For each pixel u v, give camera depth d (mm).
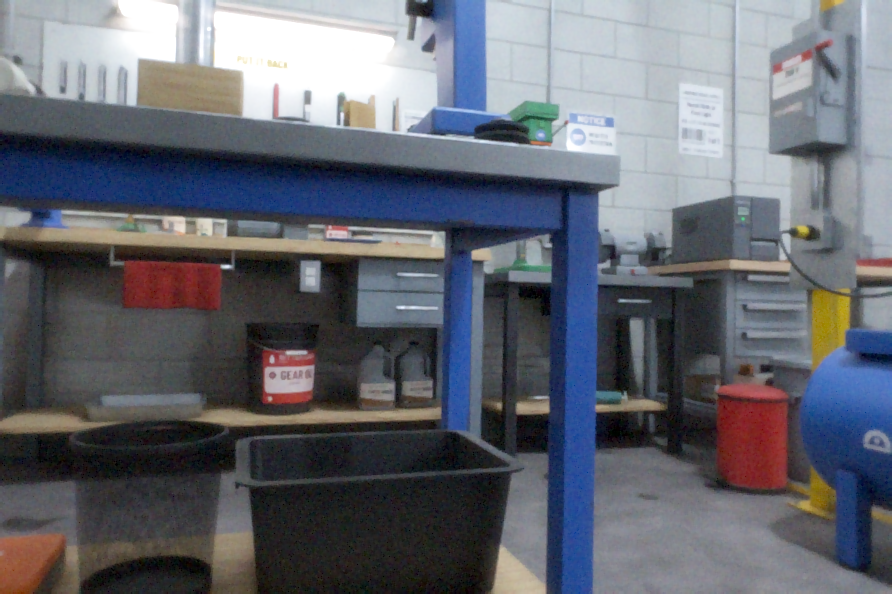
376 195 836
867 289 3958
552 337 941
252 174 790
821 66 2089
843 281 2119
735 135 3744
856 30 2097
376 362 2753
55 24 2712
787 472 2619
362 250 2491
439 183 861
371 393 2745
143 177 754
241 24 2916
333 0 3084
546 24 3423
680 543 1863
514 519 2044
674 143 3645
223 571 1078
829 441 1756
